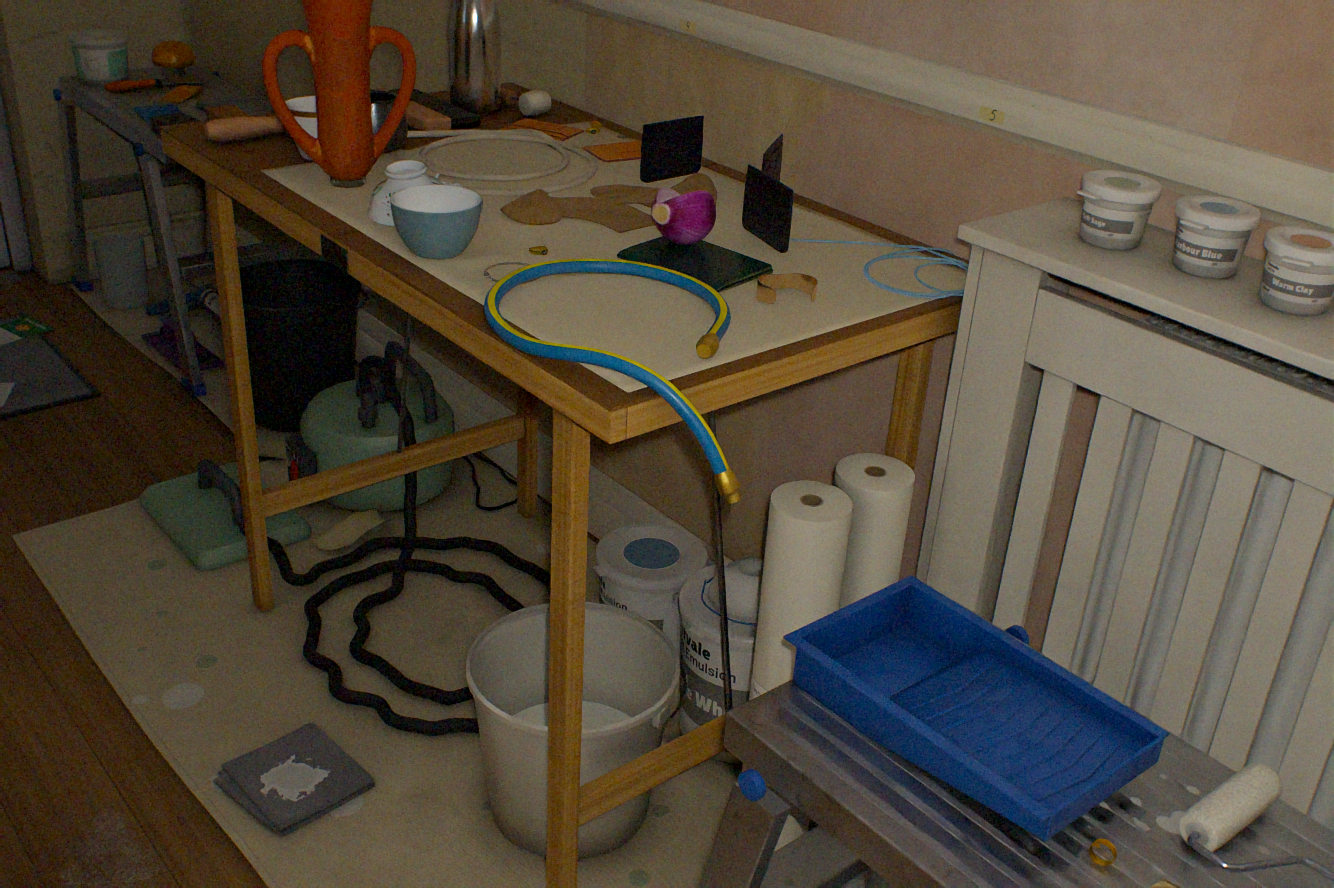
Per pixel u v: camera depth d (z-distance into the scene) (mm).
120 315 3047
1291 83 1220
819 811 1091
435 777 1785
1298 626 1265
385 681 1955
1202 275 1229
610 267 1398
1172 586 1362
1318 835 1064
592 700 1808
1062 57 1396
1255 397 1146
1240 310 1163
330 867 1638
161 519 2274
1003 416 1365
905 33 1546
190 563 2193
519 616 1737
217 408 2663
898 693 1180
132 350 2895
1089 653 1469
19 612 2056
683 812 1753
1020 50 1433
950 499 1452
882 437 1749
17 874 1603
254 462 1966
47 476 2414
